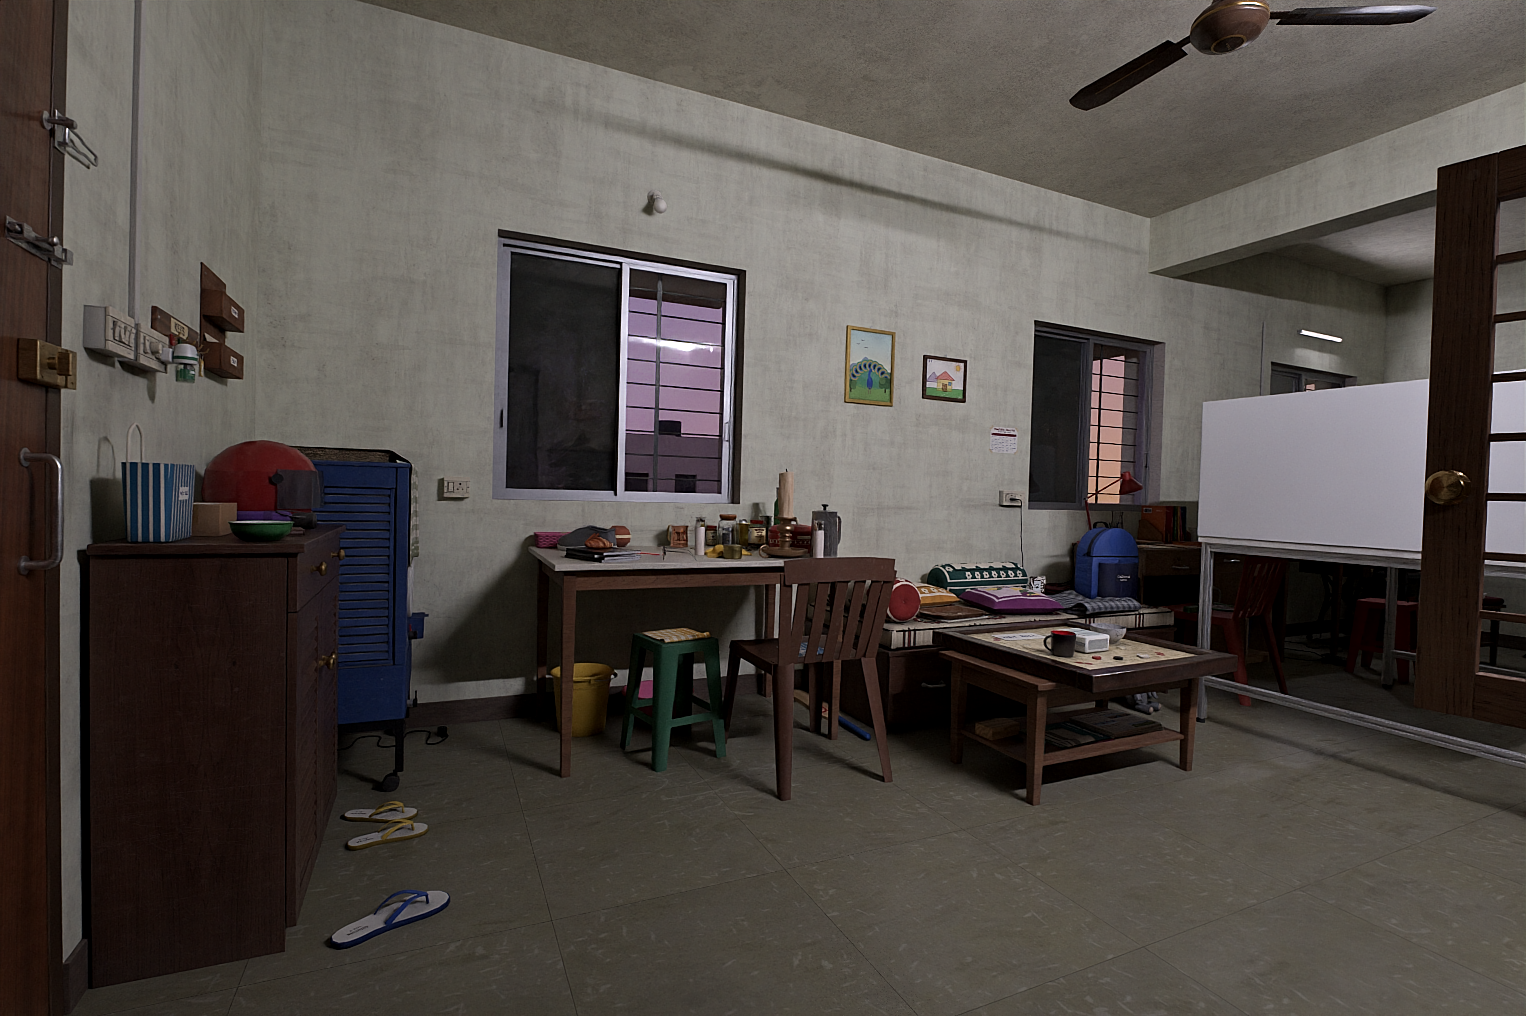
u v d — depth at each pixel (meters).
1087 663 2.408
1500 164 0.669
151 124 1.636
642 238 3.249
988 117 3.485
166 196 1.740
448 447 2.937
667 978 1.459
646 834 2.071
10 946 1.127
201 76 1.966
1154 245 4.633
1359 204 3.584
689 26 2.859
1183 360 4.849
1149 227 4.665
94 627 1.350
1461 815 2.320
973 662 2.552
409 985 1.413
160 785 1.401
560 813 2.188
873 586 2.484
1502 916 1.739
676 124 3.298
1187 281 4.842
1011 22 2.775
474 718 3.001
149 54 1.612
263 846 1.478
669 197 3.296
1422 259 5.237
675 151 3.301
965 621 3.178
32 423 1.178
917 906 1.743
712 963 1.511
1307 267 5.430
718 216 3.400
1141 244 4.638
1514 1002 1.430
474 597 2.998
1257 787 2.524
